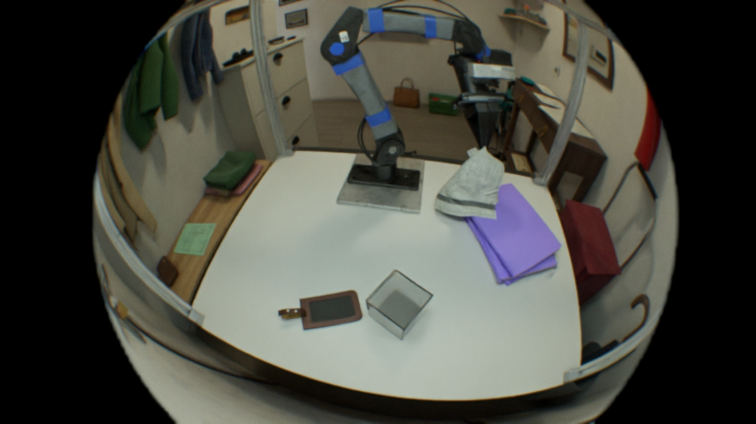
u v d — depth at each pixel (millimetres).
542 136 979
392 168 607
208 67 713
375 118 492
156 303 678
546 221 570
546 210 596
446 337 397
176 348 335
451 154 1973
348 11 305
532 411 647
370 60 2337
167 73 461
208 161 1055
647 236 345
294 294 454
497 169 490
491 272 481
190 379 227
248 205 619
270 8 1031
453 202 545
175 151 789
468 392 322
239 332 388
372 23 333
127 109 312
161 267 715
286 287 464
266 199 632
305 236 550
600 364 215
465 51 373
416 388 336
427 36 357
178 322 828
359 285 471
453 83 2369
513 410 727
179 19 127
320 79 2597
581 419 141
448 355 374
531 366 335
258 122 1133
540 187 660
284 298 447
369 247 530
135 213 490
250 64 905
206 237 865
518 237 483
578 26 251
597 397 275
